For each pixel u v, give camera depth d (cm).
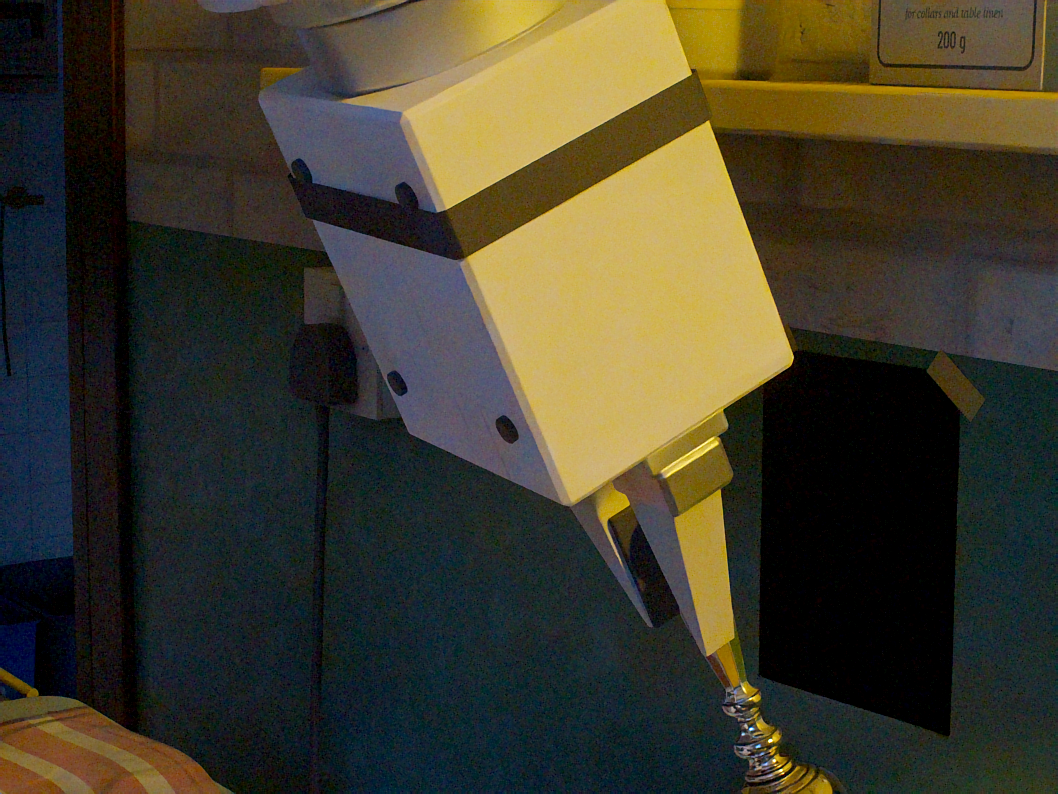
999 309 89.2
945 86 74.6
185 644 152.9
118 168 153.1
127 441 156.8
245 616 145.1
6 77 378.4
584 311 40.7
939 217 91.4
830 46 95.7
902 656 95.6
